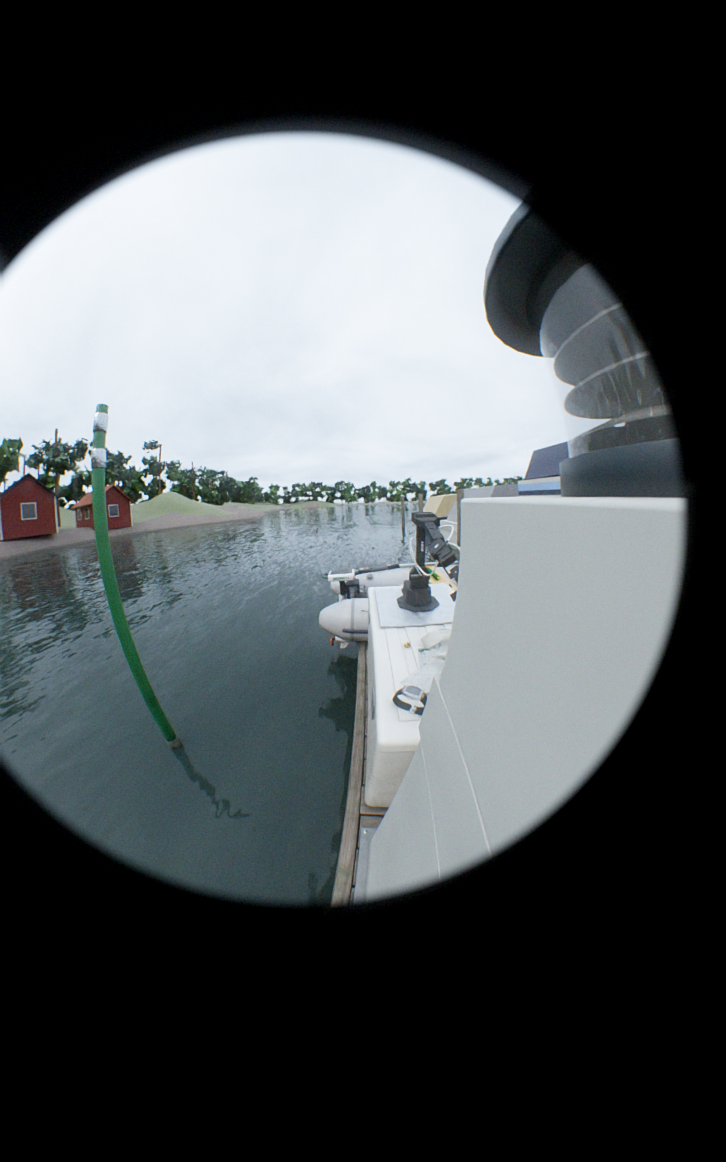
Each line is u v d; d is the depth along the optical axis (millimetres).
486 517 136
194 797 577
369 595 1170
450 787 94
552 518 69
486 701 100
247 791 667
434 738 164
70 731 691
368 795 380
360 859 200
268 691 1532
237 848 344
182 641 2223
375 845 199
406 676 519
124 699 1183
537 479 2492
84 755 578
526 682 69
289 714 1282
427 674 502
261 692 1518
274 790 685
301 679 1677
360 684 1090
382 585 2112
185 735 1001
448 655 186
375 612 958
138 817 366
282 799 631
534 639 73
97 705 1022
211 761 837
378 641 729
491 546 129
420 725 219
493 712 88
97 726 837
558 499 66
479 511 146
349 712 1258
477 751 86
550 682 52
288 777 771
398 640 709
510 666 87
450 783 97
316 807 580
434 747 156
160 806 470
